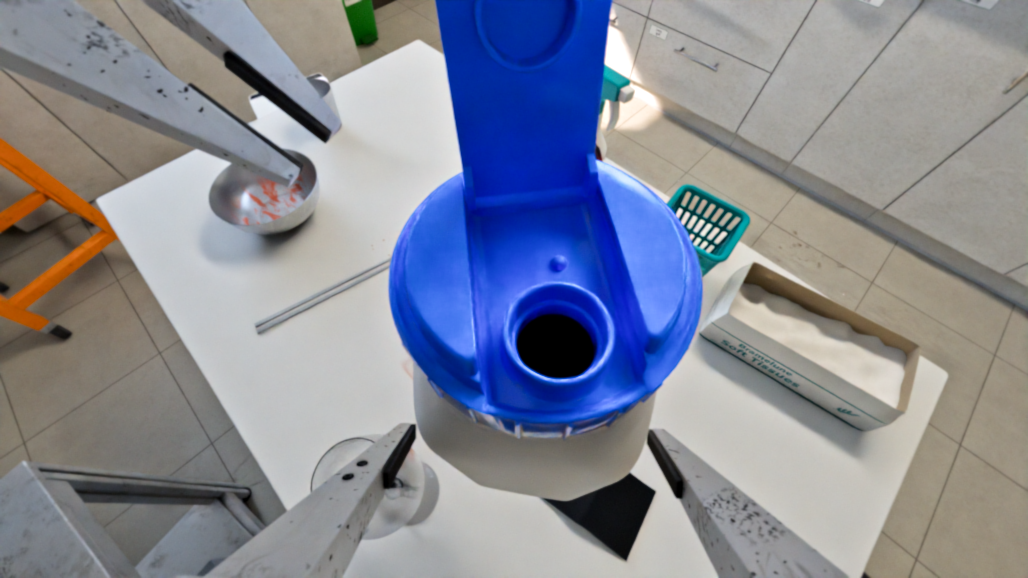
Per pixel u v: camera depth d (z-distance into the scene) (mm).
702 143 1878
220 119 105
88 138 1542
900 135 1337
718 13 1499
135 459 1177
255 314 607
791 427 525
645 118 1969
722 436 519
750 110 1628
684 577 443
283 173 112
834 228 1622
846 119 1416
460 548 456
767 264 655
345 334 590
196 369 1316
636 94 2036
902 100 1280
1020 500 1128
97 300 1446
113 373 1308
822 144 1518
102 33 93
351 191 735
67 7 90
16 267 1517
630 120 1961
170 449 1191
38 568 543
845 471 498
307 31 1861
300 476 494
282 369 563
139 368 1317
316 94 119
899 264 1534
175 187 739
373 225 694
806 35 1353
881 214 1578
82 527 584
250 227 613
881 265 1531
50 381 1294
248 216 685
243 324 598
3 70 1303
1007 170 1208
